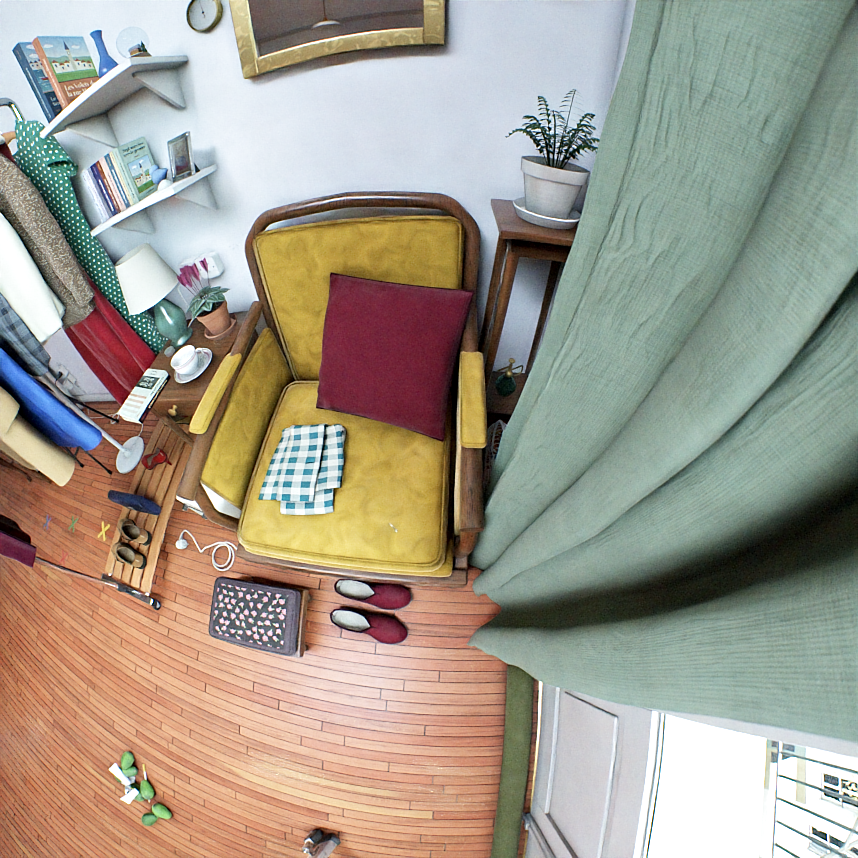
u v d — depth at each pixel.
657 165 0.096
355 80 0.413
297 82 0.396
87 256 0.535
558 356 0.229
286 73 0.370
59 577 0.853
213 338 0.841
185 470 0.578
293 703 0.770
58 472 0.471
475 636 0.786
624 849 0.168
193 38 0.220
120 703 0.610
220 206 0.654
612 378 0.223
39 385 0.418
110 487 1.172
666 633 0.112
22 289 0.309
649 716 0.308
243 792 0.528
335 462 0.767
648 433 0.138
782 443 0.083
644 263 0.144
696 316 0.146
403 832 0.503
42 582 0.804
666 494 0.164
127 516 1.008
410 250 0.708
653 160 0.095
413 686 0.829
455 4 0.252
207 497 0.633
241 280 0.890
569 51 0.313
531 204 0.538
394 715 0.771
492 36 0.314
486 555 0.799
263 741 0.671
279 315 0.861
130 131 0.361
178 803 0.418
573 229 0.553
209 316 0.777
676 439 0.116
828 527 0.080
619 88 0.119
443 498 0.763
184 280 0.657
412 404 0.745
